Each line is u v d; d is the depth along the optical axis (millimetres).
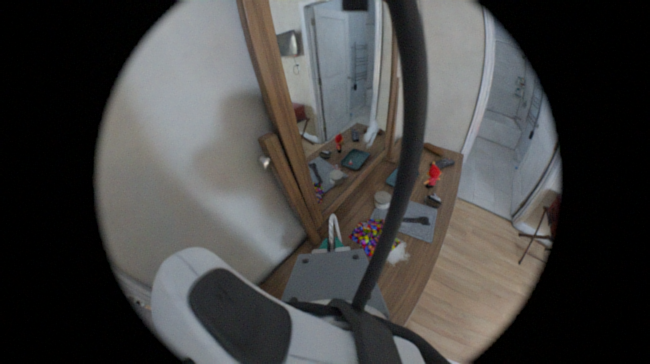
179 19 121
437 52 893
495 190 1507
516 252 902
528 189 946
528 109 1403
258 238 462
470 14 500
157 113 177
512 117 2071
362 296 53
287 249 601
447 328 729
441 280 1024
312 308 59
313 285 104
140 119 155
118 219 150
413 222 611
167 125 198
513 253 913
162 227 235
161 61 143
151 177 200
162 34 115
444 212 620
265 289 506
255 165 371
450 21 654
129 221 172
